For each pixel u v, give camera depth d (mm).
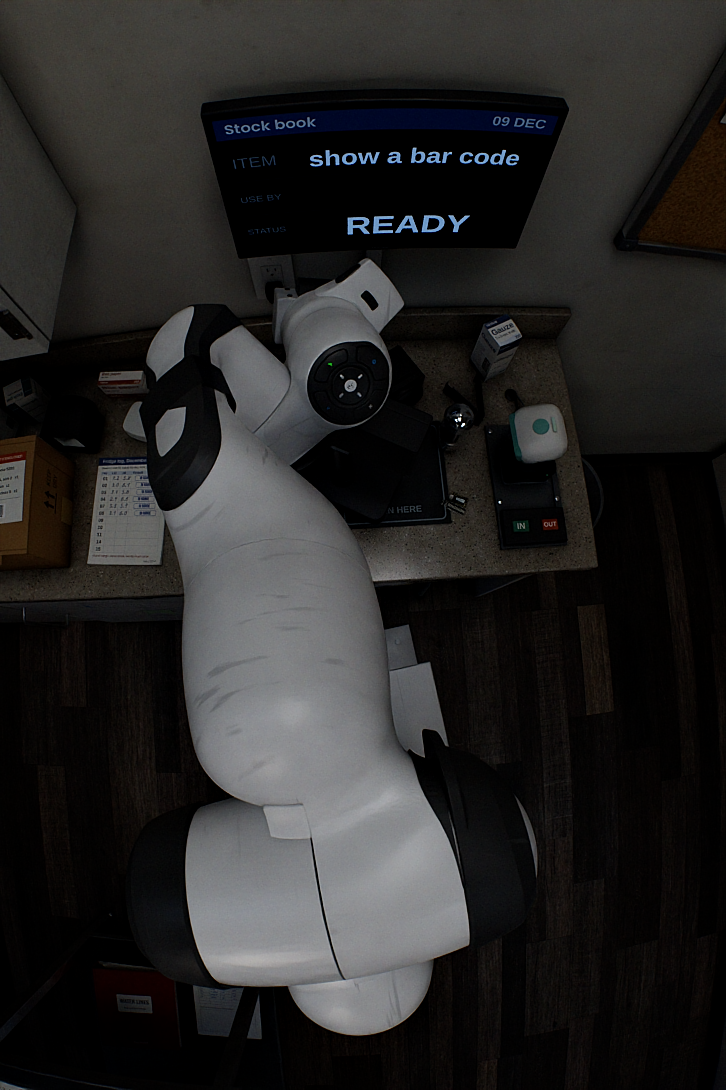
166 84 482
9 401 933
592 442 1711
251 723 209
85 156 563
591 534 960
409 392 938
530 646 1806
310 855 224
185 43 434
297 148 526
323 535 287
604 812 1676
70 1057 1494
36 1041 1505
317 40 446
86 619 1686
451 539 965
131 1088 763
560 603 1833
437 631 1825
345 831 227
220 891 218
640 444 1737
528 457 810
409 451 634
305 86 505
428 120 492
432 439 1001
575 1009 1513
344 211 631
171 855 233
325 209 626
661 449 1792
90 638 1845
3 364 983
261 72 482
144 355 1028
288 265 818
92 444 983
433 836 222
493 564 954
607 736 1732
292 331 495
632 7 376
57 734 1776
